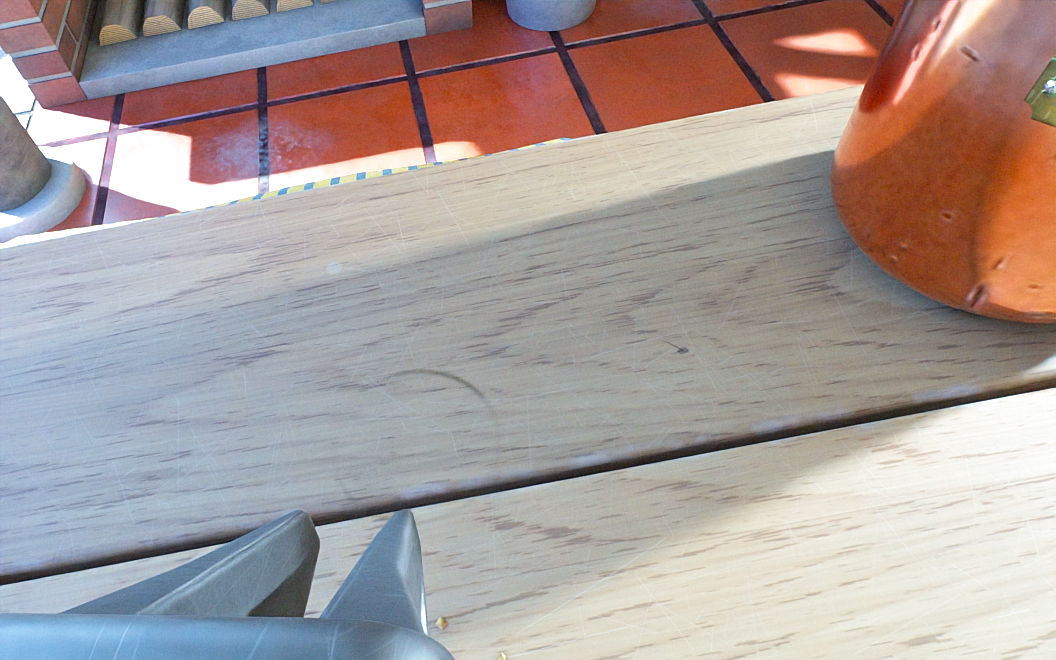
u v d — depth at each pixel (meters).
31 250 0.341
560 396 0.262
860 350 0.259
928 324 0.262
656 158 0.329
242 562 0.112
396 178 0.341
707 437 0.247
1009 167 0.209
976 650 0.200
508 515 0.238
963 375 0.249
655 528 0.230
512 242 0.309
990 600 0.207
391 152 1.513
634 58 1.607
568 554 0.228
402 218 0.325
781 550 0.222
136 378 0.289
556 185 0.326
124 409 0.281
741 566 0.220
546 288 0.292
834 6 1.636
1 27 1.588
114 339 0.302
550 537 0.232
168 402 0.280
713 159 0.325
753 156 0.323
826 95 0.341
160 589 0.095
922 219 0.240
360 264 0.312
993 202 0.218
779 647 0.206
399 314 0.293
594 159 0.334
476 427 0.259
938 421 0.240
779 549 0.222
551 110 1.534
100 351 0.299
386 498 0.248
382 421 0.264
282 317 0.299
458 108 1.574
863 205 0.262
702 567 0.221
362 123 1.581
